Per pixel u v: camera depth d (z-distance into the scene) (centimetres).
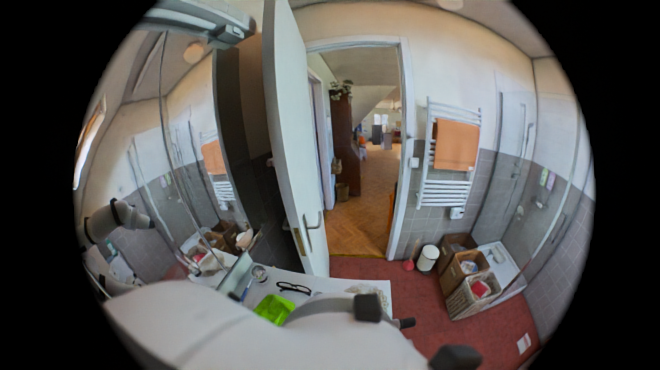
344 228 212.1
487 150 80.2
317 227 58.7
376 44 68.7
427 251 122.6
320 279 52.4
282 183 44.1
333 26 62.8
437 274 121.4
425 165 92.0
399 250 143.2
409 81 74.8
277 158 40.6
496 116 64.8
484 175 90.0
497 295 49.2
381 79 281.8
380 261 153.1
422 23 47.5
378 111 959.5
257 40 46.0
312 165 93.0
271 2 16.5
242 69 45.2
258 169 69.3
